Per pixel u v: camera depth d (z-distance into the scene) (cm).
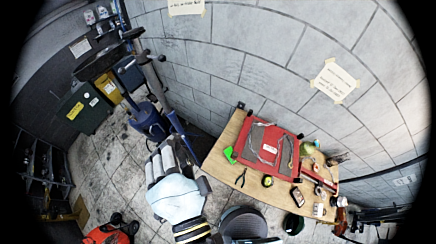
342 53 19.6
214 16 36.6
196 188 13.2
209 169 52.9
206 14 37.0
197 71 72.7
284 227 82.1
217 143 62.0
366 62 13.5
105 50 46.4
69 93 70.9
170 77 97.6
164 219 87.9
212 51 53.7
